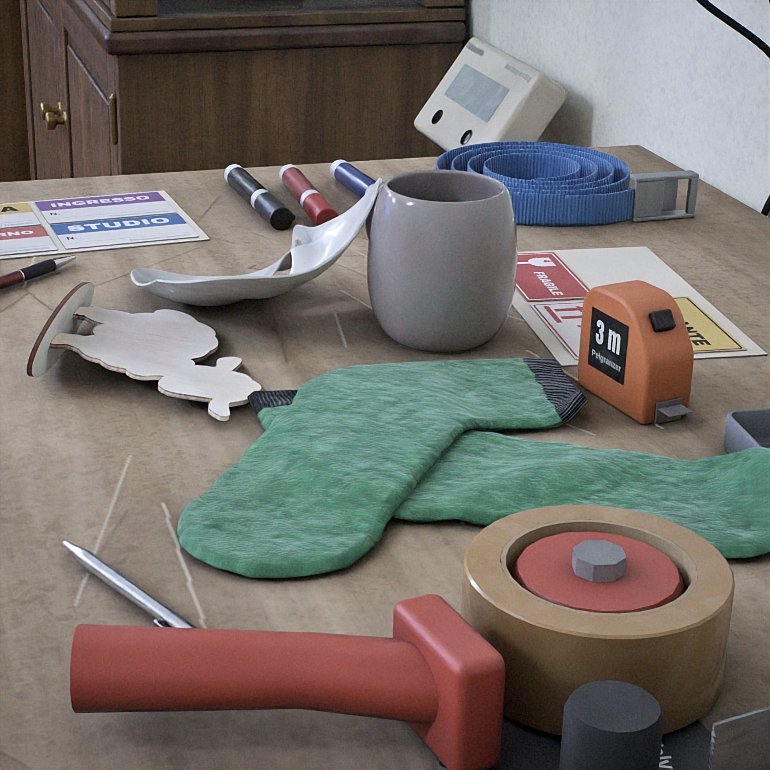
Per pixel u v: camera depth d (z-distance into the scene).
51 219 1.239
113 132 1.877
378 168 1.406
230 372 0.956
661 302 0.916
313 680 0.611
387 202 0.982
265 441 0.858
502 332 1.046
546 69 1.748
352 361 0.994
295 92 1.909
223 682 0.610
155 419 0.907
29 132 2.897
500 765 0.616
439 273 0.971
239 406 0.926
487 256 0.976
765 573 0.762
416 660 0.609
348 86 1.926
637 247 1.214
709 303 1.104
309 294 1.103
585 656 0.613
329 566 0.748
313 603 0.726
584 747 0.556
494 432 0.902
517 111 1.613
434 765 0.618
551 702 0.625
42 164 2.752
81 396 0.934
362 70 1.923
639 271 1.163
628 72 1.561
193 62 1.858
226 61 1.869
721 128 1.402
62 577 0.742
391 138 1.968
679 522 0.791
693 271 1.169
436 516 0.795
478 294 0.981
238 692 0.611
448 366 0.970
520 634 0.623
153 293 1.042
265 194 1.259
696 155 1.449
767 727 0.567
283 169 1.340
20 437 0.880
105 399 0.930
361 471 0.819
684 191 1.363
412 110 1.962
